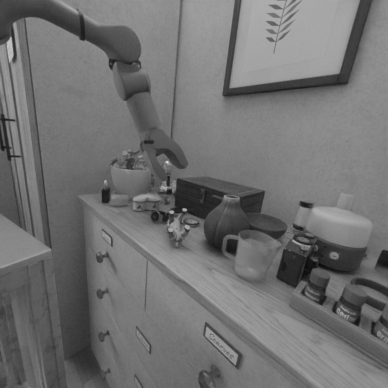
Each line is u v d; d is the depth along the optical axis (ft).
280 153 2.173
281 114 2.112
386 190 1.624
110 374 2.437
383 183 1.631
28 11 1.037
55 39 1.929
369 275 1.329
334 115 1.797
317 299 0.910
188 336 1.180
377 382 0.672
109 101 2.452
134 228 1.599
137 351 1.750
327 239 1.296
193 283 1.045
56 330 1.376
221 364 1.011
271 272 1.228
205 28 2.633
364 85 1.632
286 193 2.186
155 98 2.914
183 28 2.897
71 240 2.572
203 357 1.106
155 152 1.502
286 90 2.047
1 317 1.973
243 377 0.918
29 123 1.960
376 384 0.666
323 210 1.379
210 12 2.548
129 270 1.639
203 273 1.138
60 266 2.559
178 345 1.270
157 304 1.389
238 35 2.291
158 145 1.505
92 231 2.181
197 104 2.905
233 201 1.327
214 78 2.639
